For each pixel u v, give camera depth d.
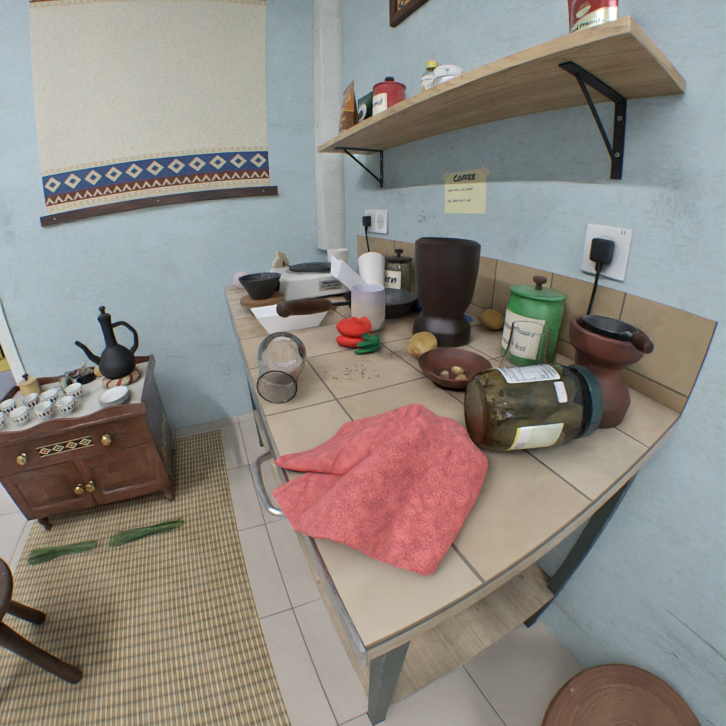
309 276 0.905
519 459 0.332
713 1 0.190
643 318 0.417
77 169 0.929
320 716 0.514
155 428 1.040
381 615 0.191
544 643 0.629
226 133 1.130
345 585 0.213
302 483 0.301
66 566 0.764
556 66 0.303
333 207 1.353
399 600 0.201
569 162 0.472
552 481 0.297
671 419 0.369
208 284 1.353
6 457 0.718
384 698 0.368
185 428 1.532
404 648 0.264
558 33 0.391
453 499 0.257
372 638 0.175
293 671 0.610
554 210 0.530
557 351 0.586
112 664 0.542
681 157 0.307
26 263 0.959
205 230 1.261
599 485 0.283
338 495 0.233
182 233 1.223
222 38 0.952
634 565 0.456
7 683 0.414
